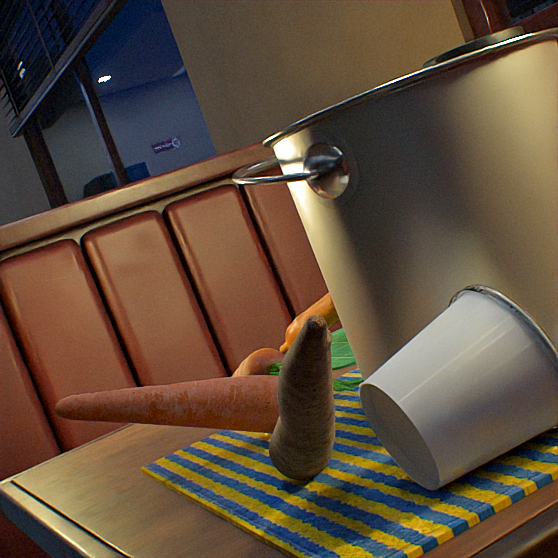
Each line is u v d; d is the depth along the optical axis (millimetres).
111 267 1575
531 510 449
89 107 3876
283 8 2282
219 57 2661
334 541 489
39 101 4156
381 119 595
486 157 591
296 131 636
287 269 1711
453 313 519
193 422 732
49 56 3802
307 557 481
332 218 641
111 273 1574
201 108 2882
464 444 485
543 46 618
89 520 726
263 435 778
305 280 1720
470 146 589
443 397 483
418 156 593
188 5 2713
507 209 595
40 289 1521
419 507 493
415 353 505
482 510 459
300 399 492
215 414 730
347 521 511
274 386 742
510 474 493
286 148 658
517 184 595
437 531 454
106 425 1528
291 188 685
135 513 699
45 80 3971
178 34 2838
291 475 603
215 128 2846
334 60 2173
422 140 590
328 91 2240
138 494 751
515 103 596
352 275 646
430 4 1823
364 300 646
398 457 542
